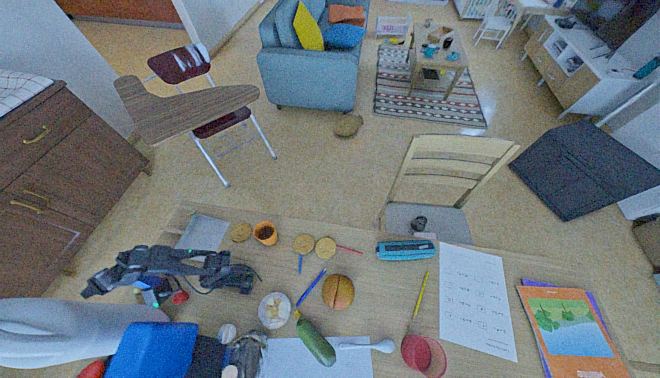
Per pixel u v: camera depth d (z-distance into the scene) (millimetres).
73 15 3414
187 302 650
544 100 2431
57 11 1408
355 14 2537
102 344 421
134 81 1315
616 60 1990
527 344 602
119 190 1531
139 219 1597
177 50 1416
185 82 2554
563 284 688
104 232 1540
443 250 743
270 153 1961
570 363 571
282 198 1706
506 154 855
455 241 1056
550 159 1591
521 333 616
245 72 2683
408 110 2294
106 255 1453
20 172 1059
